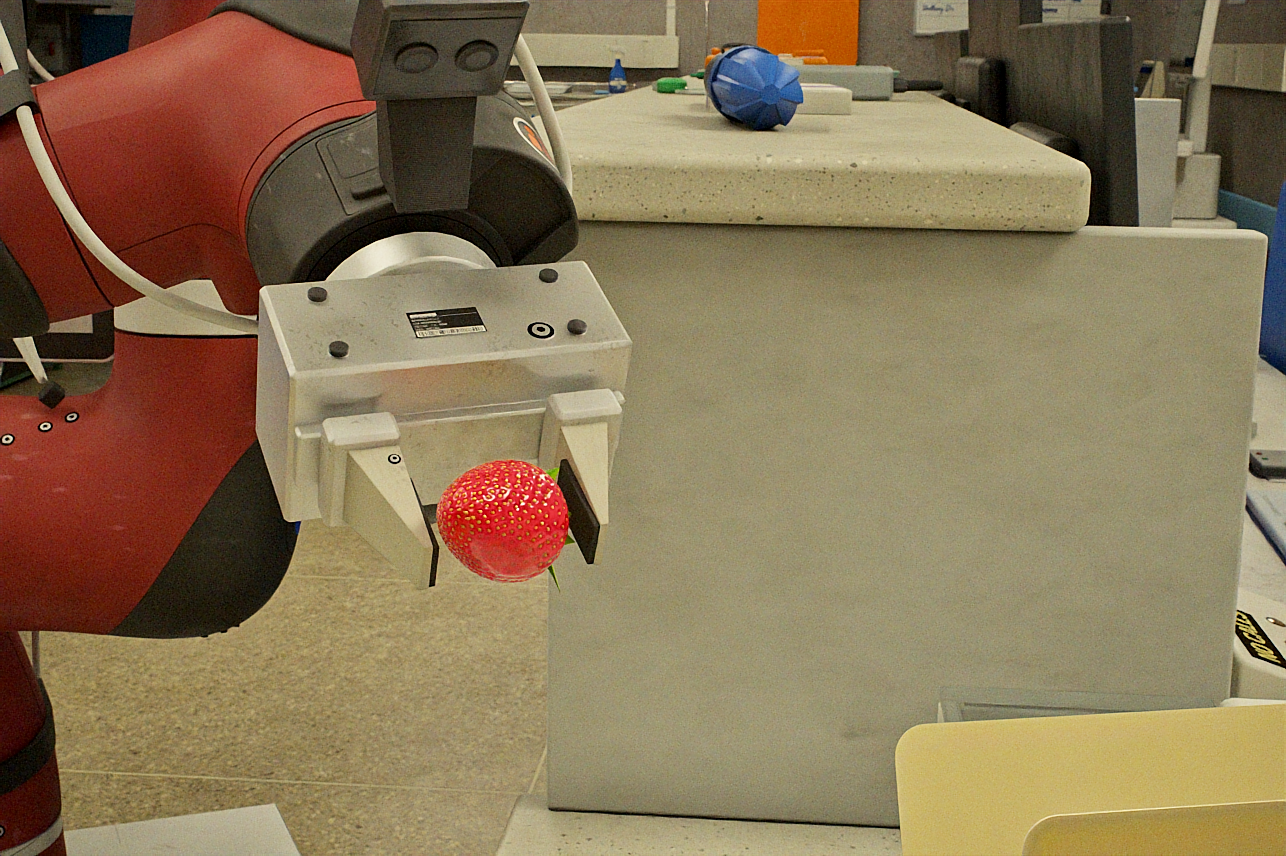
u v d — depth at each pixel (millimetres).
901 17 8932
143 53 672
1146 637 973
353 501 535
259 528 1040
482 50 534
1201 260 932
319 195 596
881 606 983
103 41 7730
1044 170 914
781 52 8972
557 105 8537
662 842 986
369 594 3933
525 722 3214
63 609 1034
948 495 968
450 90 549
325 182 598
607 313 574
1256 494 1728
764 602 988
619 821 1011
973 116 1462
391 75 535
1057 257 938
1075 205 915
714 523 982
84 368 6501
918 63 8967
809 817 1010
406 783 2944
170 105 655
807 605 986
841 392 962
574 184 935
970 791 555
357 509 535
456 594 3943
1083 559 968
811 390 963
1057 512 964
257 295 688
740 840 990
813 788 1006
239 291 687
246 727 3170
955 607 979
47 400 1037
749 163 926
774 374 963
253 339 1022
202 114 652
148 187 654
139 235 660
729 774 1009
